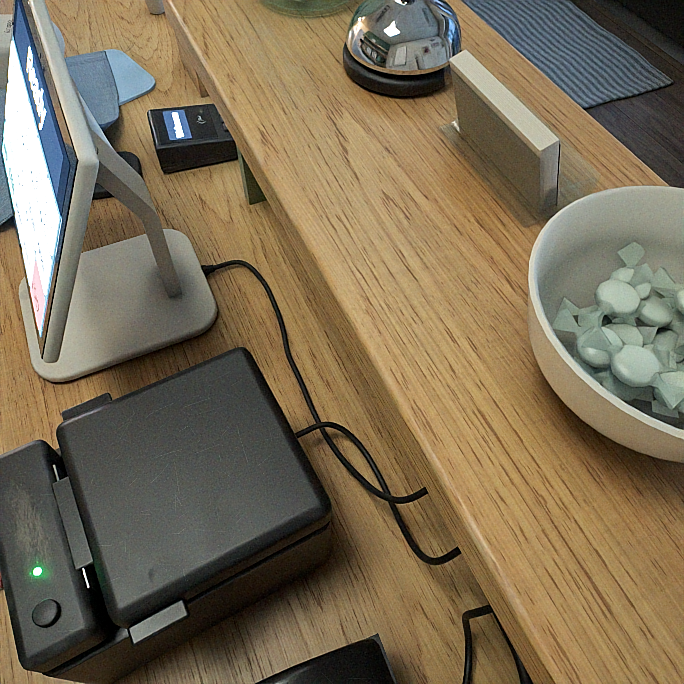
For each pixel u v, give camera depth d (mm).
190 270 608
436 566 457
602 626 216
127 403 390
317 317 591
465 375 276
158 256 539
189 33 444
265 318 590
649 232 277
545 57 2210
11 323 585
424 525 475
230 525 345
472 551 241
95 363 544
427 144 371
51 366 542
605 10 2421
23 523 349
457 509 242
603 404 208
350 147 369
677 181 1835
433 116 387
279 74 413
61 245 362
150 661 410
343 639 428
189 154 696
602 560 229
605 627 216
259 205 681
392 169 357
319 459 506
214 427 380
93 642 327
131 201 481
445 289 305
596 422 225
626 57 2215
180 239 633
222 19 454
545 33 2307
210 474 362
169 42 875
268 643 426
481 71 322
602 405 210
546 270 263
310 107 392
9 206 670
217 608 391
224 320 588
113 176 456
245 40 438
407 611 439
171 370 555
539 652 213
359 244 322
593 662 209
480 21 455
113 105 771
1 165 711
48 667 321
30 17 414
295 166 358
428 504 484
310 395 541
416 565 457
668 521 238
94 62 831
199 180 705
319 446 513
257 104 393
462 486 246
